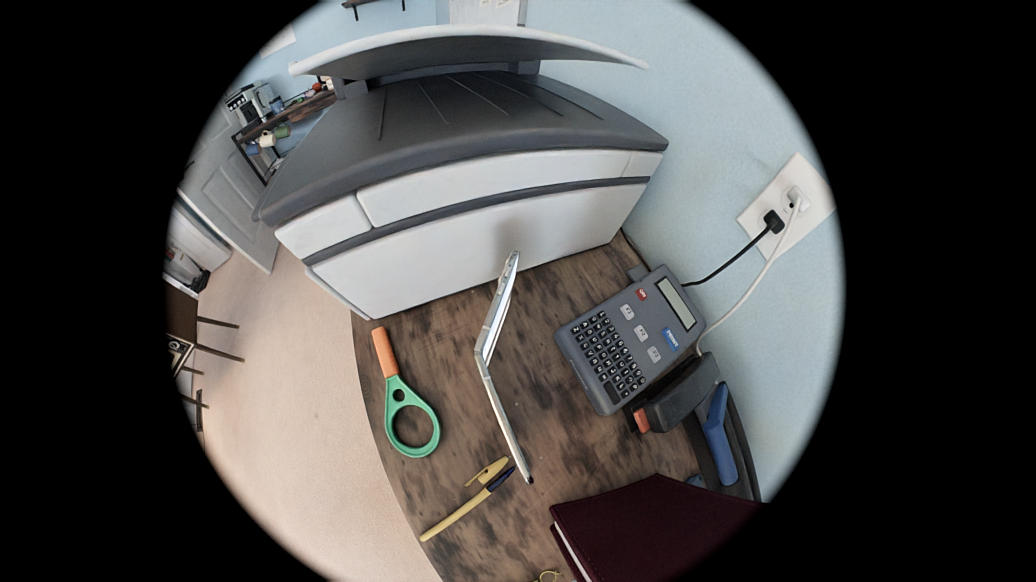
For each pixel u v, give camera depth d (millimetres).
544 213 188
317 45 538
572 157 140
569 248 270
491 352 213
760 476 116
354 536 441
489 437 189
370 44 52
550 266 292
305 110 687
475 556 118
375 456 672
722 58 78
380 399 196
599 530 96
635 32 141
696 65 110
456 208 145
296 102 707
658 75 162
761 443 134
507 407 205
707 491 89
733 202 159
